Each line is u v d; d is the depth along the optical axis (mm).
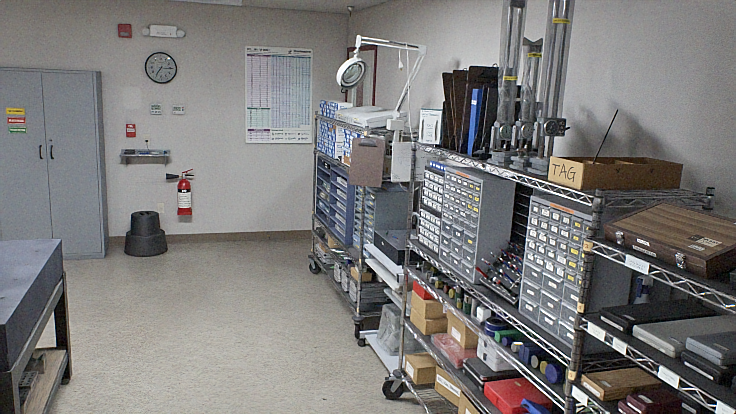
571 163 1939
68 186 5592
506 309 2336
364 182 3957
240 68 6263
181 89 6133
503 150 2456
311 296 5085
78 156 5561
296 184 6720
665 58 2319
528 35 3209
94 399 3361
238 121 6376
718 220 1479
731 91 2047
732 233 1401
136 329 4285
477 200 2558
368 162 3943
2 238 5520
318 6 5913
